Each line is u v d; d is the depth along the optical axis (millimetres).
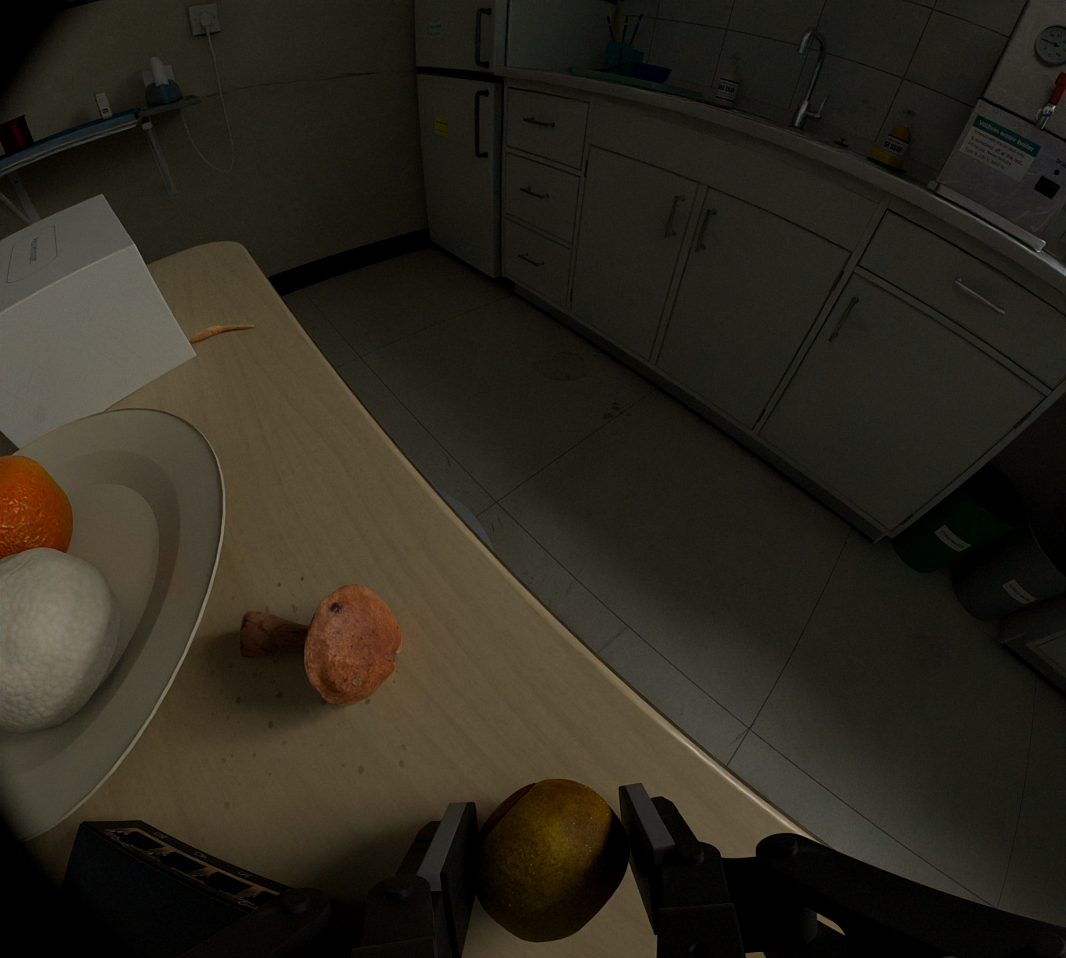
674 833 78
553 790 88
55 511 97
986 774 704
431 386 1226
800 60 932
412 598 139
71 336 124
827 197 713
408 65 1219
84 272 118
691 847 65
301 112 1063
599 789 110
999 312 584
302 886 73
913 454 868
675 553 1000
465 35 990
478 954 73
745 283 942
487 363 1341
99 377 145
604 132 941
